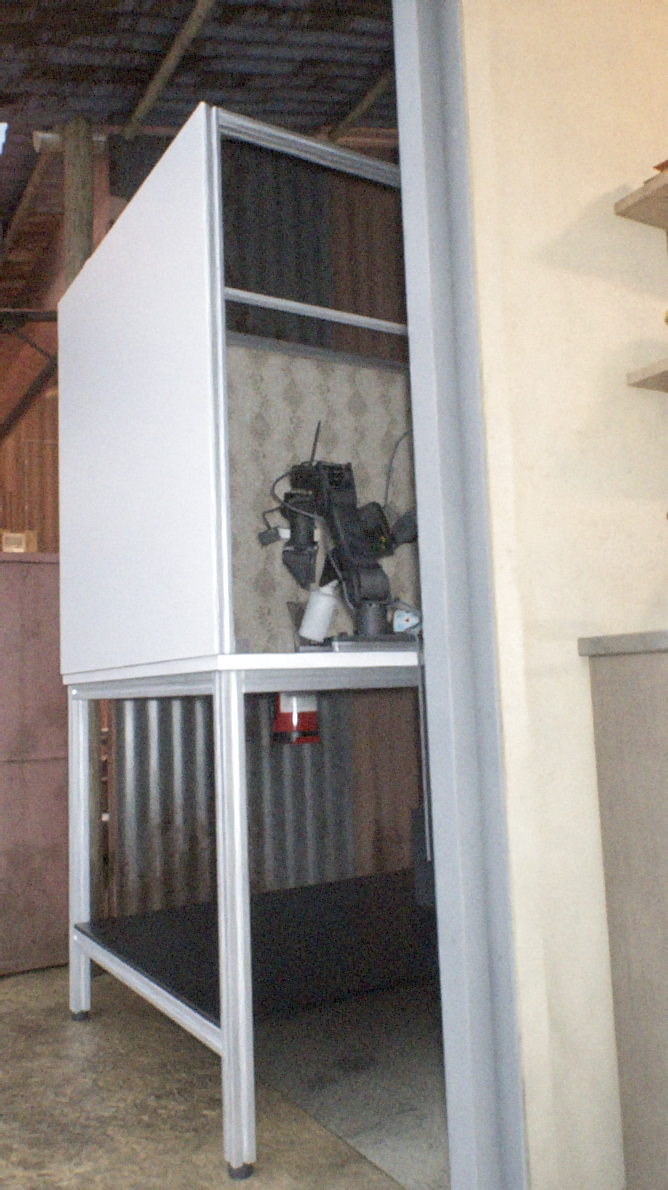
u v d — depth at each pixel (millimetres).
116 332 2079
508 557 1408
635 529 1630
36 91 2704
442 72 1435
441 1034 2102
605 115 1714
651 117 1782
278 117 3287
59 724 2826
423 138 1344
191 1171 1543
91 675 2198
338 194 3445
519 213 1573
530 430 1529
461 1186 1212
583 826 1489
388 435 3048
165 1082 1901
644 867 1403
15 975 2689
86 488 2249
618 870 1446
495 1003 1281
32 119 2842
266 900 2475
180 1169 1551
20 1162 1598
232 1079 1521
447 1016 1245
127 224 2031
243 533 2729
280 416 2841
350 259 3430
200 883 2874
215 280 1670
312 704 2948
